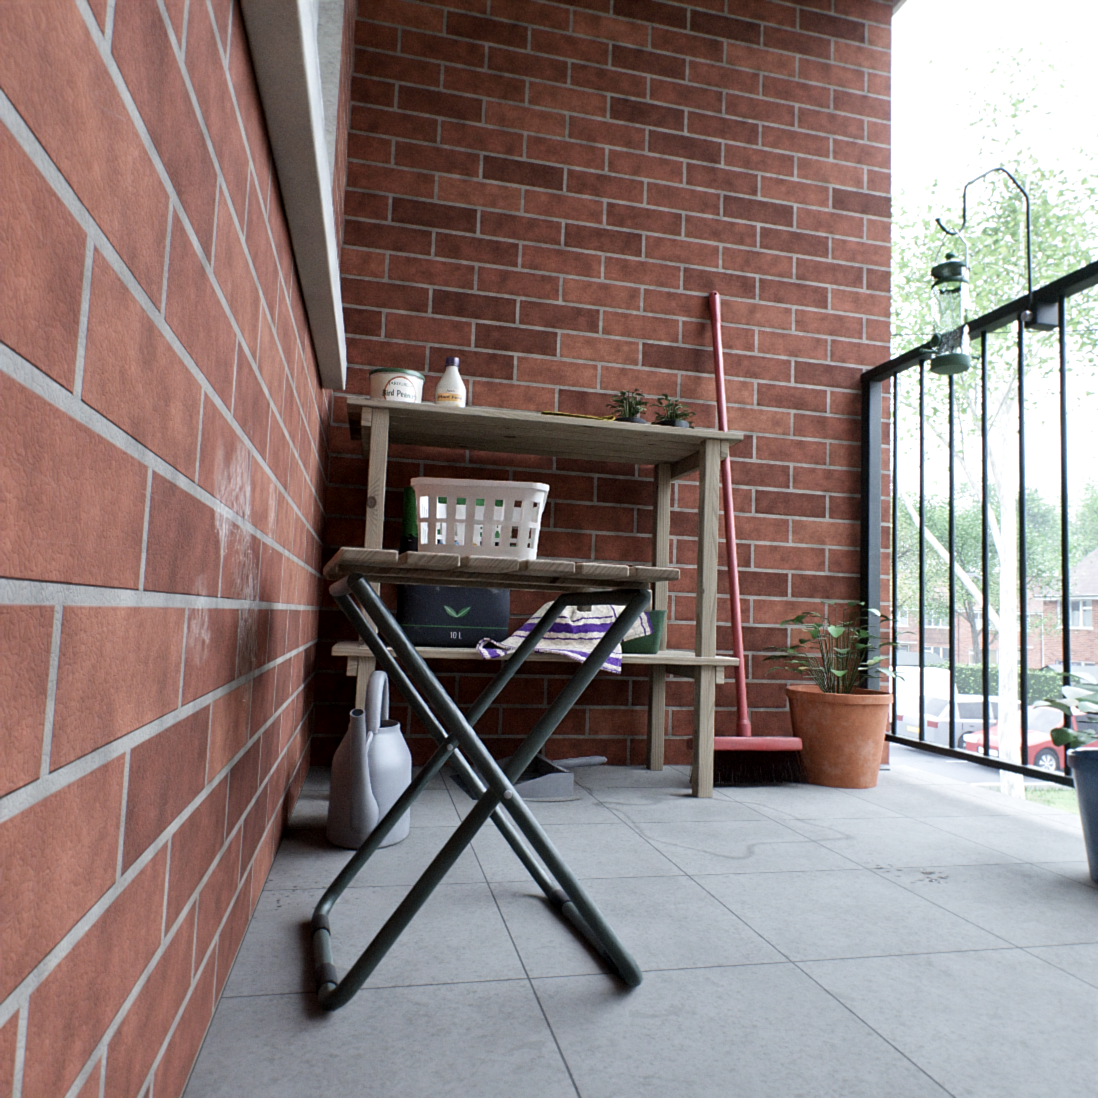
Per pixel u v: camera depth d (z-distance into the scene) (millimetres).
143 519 422
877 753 1889
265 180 759
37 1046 317
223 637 673
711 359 2181
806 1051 703
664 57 2212
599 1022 740
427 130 2048
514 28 2120
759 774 1823
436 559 743
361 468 1952
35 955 310
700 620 1744
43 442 291
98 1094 400
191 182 483
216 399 591
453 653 1602
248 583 792
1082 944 973
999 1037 741
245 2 585
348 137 2001
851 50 2350
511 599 2012
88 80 314
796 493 2210
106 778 385
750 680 2141
